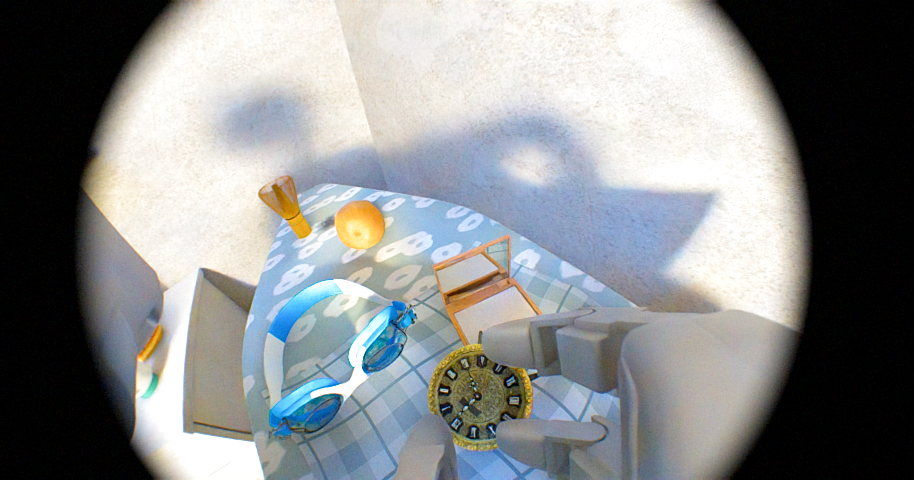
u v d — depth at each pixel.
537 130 0.244
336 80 0.481
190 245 0.423
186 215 0.391
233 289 0.553
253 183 0.477
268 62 0.363
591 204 0.240
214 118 0.349
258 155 0.454
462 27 0.225
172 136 0.304
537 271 0.244
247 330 0.234
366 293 0.232
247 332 0.231
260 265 0.586
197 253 0.443
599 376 0.058
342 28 0.411
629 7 0.105
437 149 0.422
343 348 0.209
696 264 0.166
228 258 0.509
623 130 0.169
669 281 0.199
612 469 0.053
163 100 0.261
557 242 0.316
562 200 0.271
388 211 0.372
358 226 0.269
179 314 0.338
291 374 0.192
